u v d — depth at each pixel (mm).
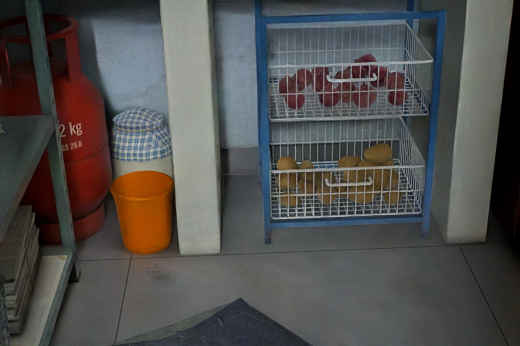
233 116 2638
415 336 1928
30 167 1731
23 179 1673
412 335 1932
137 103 2604
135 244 2268
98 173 2290
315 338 1930
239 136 2670
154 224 2239
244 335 1927
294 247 2299
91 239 2364
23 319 1865
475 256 2235
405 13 2037
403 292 2090
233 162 2698
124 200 2200
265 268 2206
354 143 2583
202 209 2211
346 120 2660
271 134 2671
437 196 2361
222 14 2486
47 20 2267
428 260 2223
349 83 2225
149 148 2393
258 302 2066
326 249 2286
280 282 2144
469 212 2249
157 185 2339
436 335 1930
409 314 2006
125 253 2291
